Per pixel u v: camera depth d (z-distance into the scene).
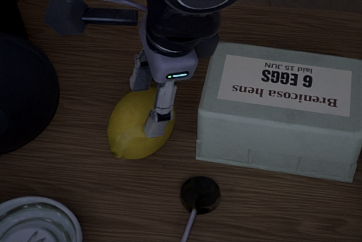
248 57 0.710
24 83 0.645
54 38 0.828
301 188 0.690
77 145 0.723
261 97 0.674
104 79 0.785
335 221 0.665
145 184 0.692
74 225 0.633
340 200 0.681
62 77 0.787
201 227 0.660
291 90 0.681
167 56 0.565
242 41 0.827
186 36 0.532
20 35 0.703
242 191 0.687
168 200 0.679
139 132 0.673
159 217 0.667
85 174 0.699
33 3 0.870
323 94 0.678
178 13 0.504
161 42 0.547
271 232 0.657
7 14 0.704
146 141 0.676
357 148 0.657
